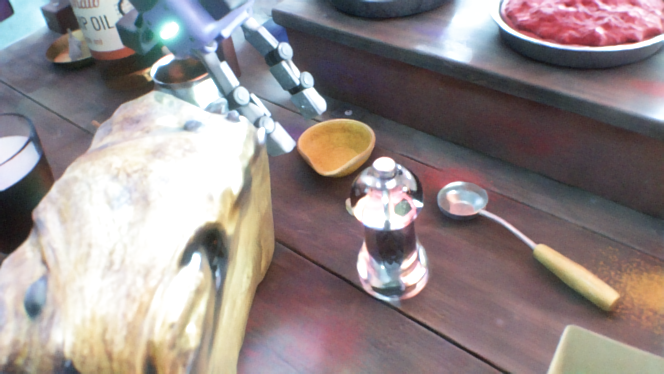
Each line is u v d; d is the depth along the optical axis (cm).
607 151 43.8
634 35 43.2
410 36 51.2
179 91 52.7
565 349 31.0
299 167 53.8
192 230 30.2
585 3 45.8
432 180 50.4
